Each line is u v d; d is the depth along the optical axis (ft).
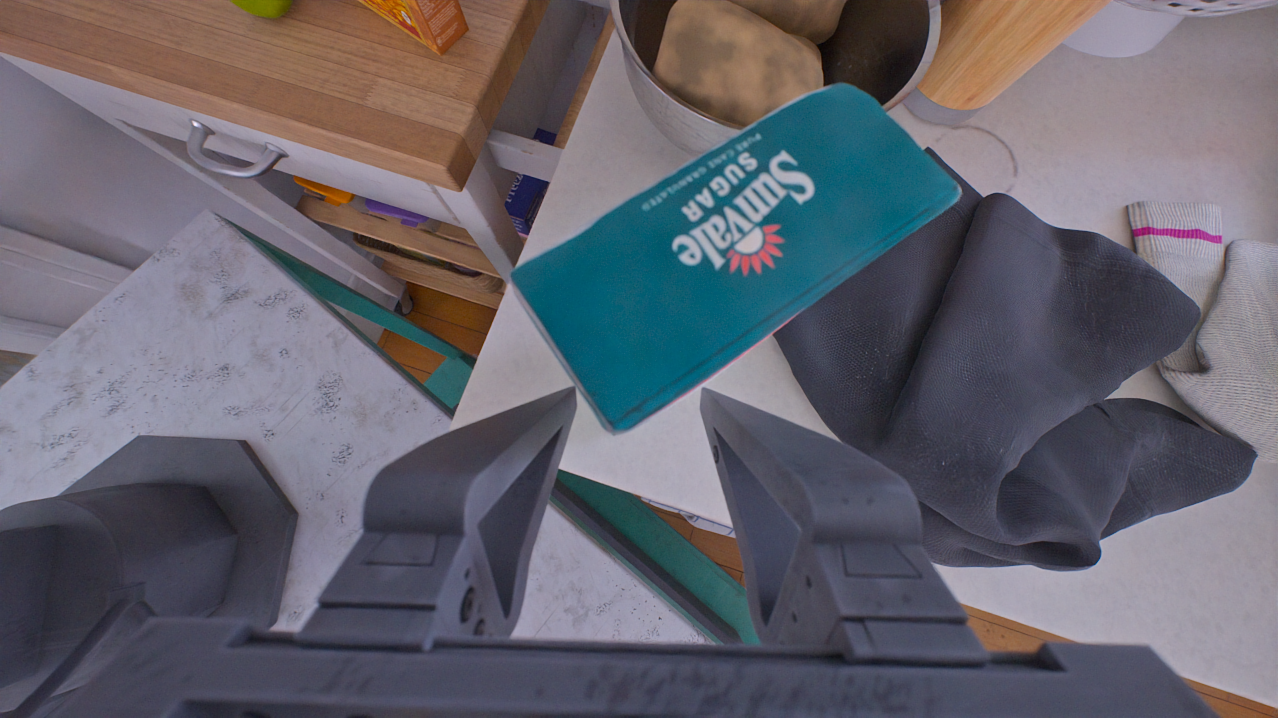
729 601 2.814
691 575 2.843
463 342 3.885
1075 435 0.768
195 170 1.900
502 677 0.173
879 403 0.771
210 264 1.227
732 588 2.831
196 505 1.012
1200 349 0.801
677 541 2.887
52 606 0.794
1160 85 0.995
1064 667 0.176
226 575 1.020
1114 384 0.794
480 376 0.809
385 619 0.192
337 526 1.085
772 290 0.244
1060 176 0.935
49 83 1.453
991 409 0.710
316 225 2.593
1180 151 0.957
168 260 1.227
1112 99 0.983
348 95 1.069
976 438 0.665
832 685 0.171
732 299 0.242
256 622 1.008
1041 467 0.716
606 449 0.786
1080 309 0.848
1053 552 0.662
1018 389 0.726
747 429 0.323
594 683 0.171
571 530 1.096
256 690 0.169
